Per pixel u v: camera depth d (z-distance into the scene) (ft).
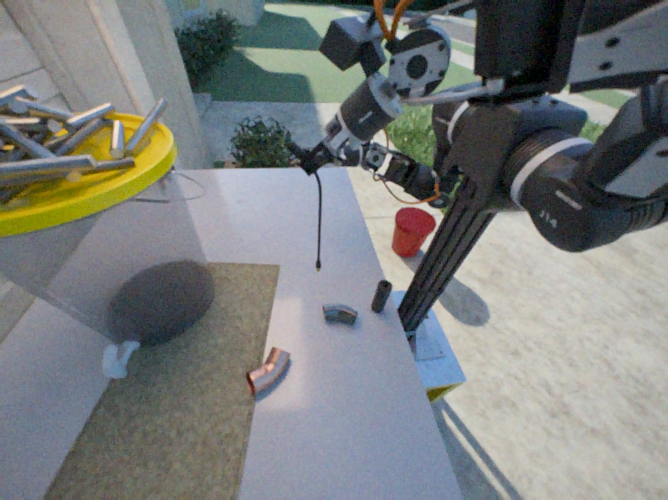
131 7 3.708
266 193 3.204
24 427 1.446
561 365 4.368
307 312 2.060
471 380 4.112
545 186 0.980
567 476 3.335
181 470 1.347
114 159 1.106
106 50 3.128
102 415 1.494
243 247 2.527
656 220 0.866
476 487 3.210
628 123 0.670
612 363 4.443
